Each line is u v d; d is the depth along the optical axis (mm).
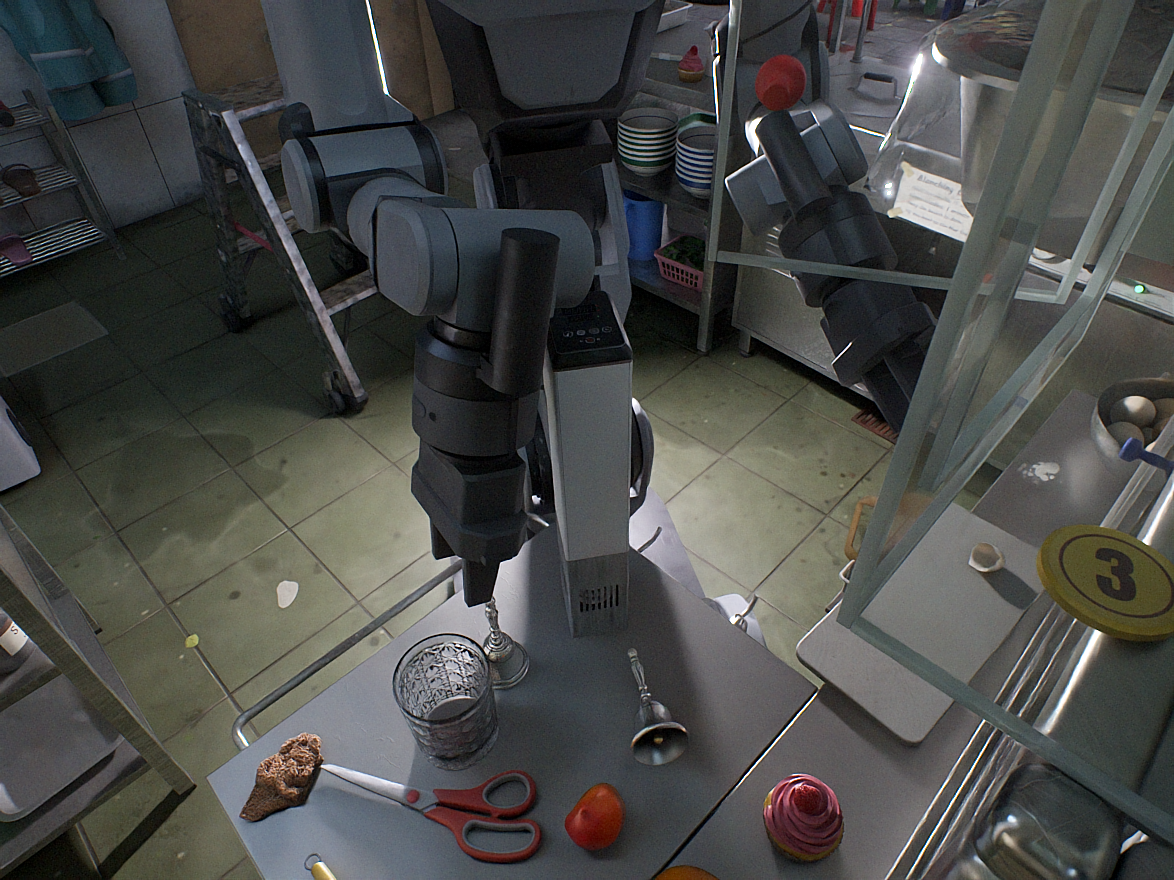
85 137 2751
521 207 892
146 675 1491
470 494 514
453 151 3439
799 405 2053
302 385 2178
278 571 1678
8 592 919
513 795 660
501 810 640
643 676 726
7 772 1208
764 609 1569
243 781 674
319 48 620
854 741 687
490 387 480
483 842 631
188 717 1422
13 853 1117
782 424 1993
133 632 1567
